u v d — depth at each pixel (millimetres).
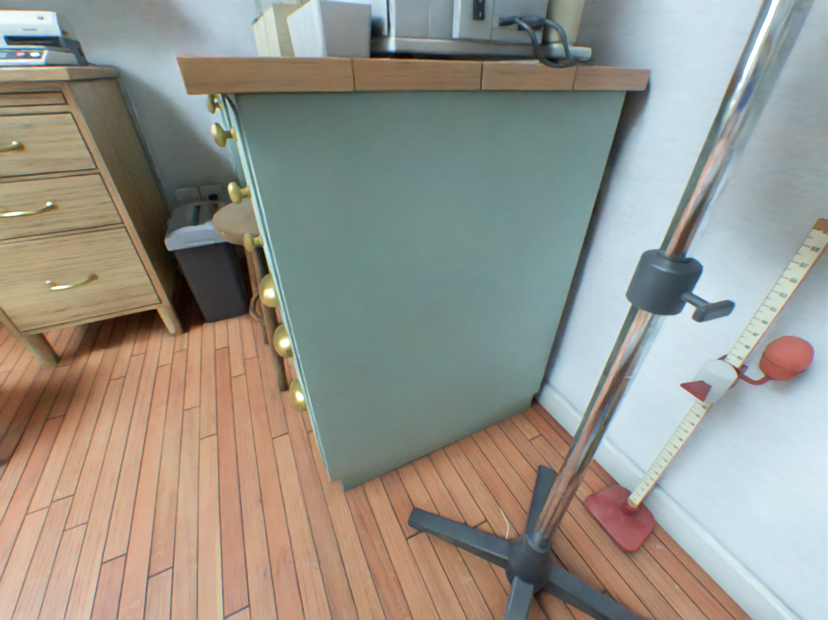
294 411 909
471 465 790
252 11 1229
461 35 391
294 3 613
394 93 376
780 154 413
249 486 742
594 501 710
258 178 360
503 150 475
